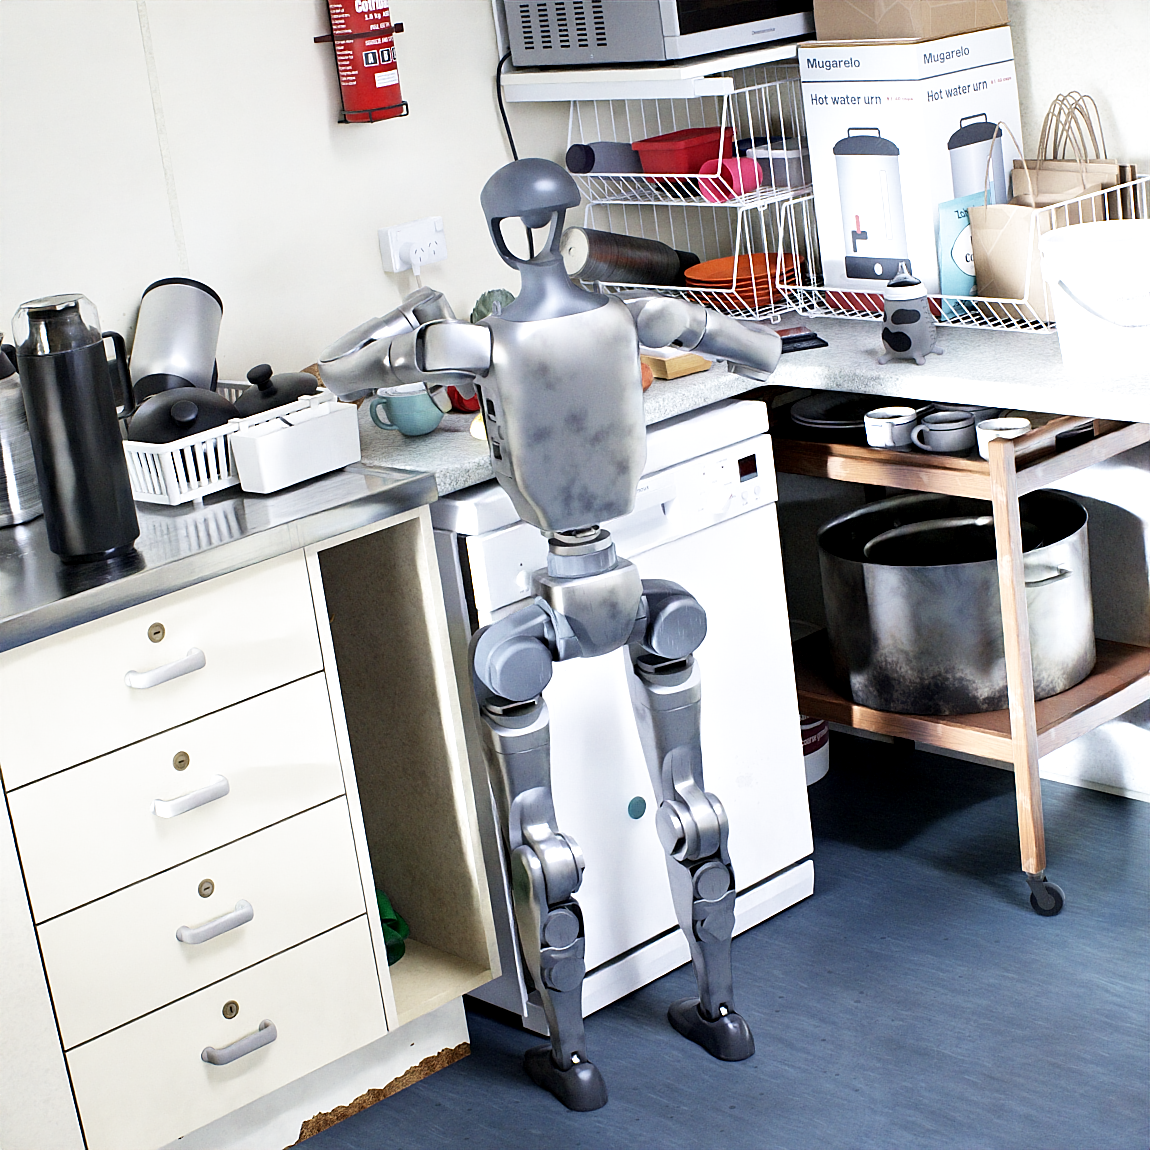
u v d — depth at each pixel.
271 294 3.843
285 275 3.856
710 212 4.480
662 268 4.252
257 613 3.201
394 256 3.958
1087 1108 3.237
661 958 3.767
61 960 3.060
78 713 3.033
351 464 3.460
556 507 3.194
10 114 3.486
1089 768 4.288
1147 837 4.055
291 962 3.313
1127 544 4.082
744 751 3.825
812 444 3.913
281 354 3.871
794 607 4.725
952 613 3.830
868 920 3.895
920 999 3.609
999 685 3.864
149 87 3.639
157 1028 3.174
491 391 3.178
